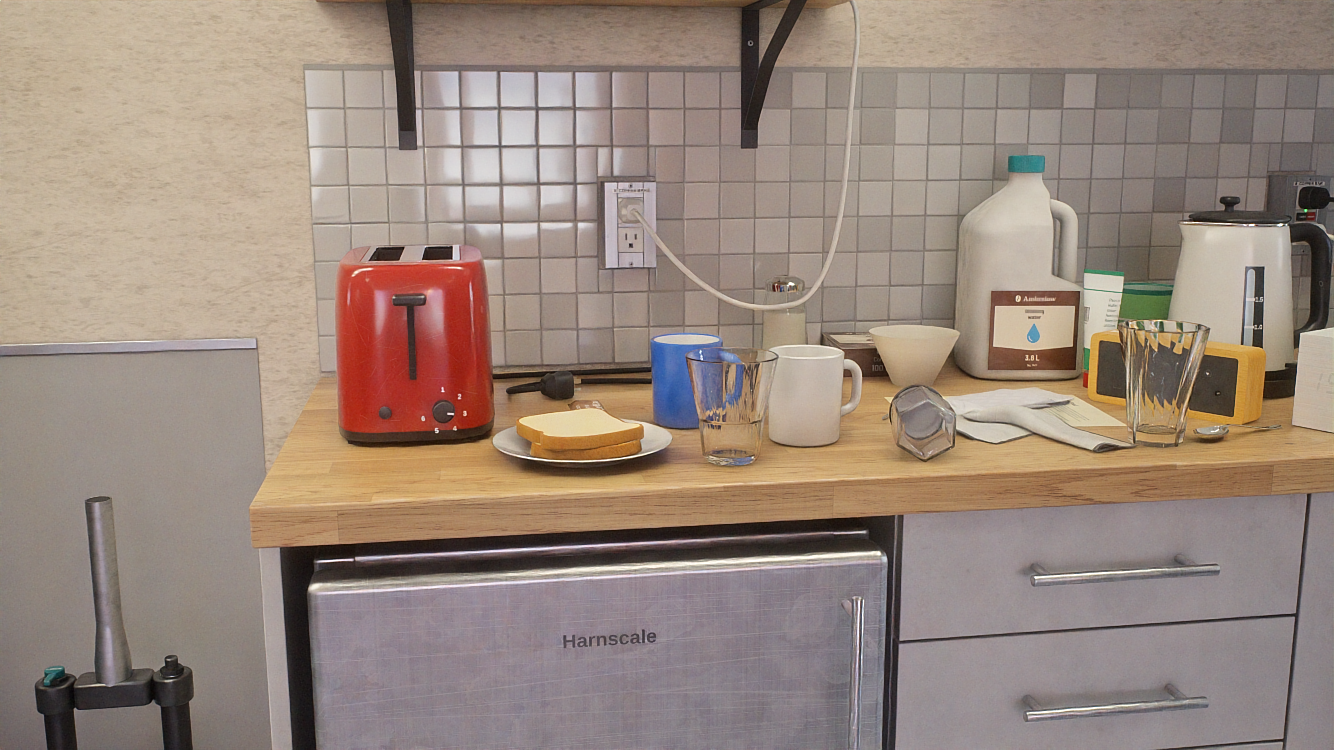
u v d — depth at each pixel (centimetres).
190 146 163.8
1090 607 132.3
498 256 172.5
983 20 177.5
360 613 115.2
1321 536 135.2
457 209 170.5
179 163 164.0
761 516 120.2
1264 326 155.3
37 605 171.5
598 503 117.4
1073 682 133.7
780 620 122.0
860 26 174.9
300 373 171.5
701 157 174.5
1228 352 141.3
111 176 163.0
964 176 181.0
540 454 124.1
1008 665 132.0
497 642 117.8
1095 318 160.8
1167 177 186.0
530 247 173.0
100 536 144.4
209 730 178.6
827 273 180.4
